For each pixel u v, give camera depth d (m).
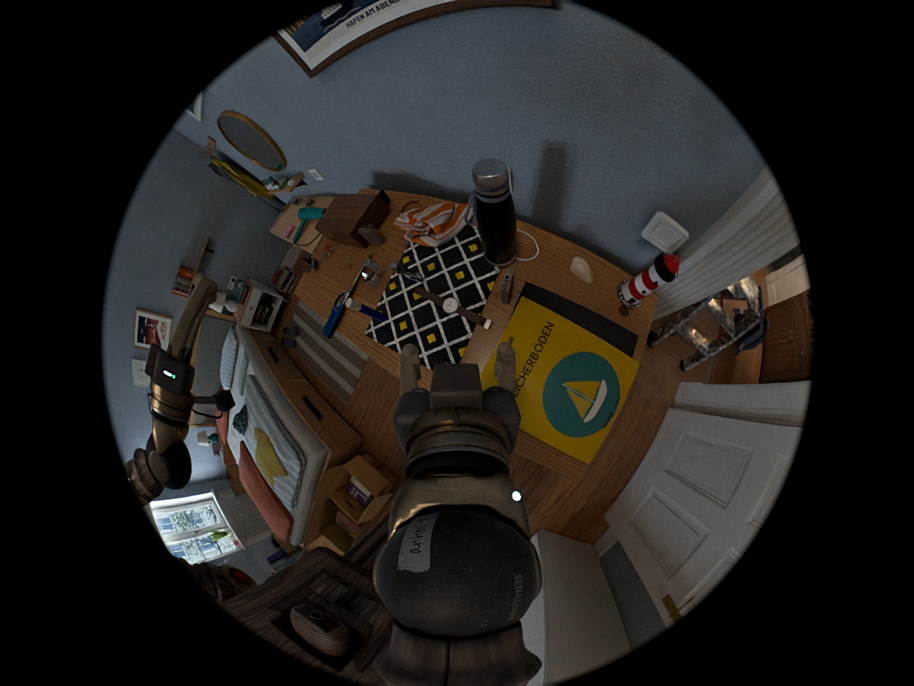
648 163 0.147
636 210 0.244
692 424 0.646
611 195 0.256
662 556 0.271
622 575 0.430
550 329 0.367
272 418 1.019
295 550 1.367
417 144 0.361
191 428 1.023
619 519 0.763
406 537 0.056
